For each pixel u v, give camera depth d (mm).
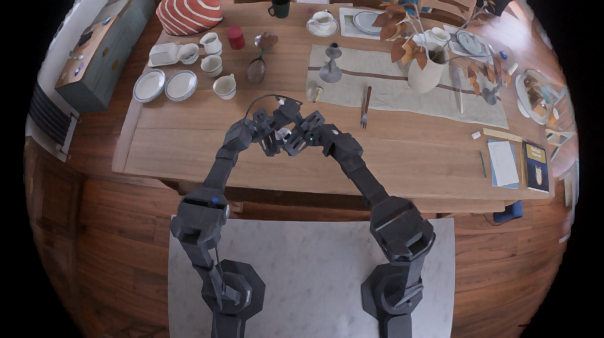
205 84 1070
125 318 1393
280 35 1150
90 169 1769
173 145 982
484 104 1023
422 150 958
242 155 963
